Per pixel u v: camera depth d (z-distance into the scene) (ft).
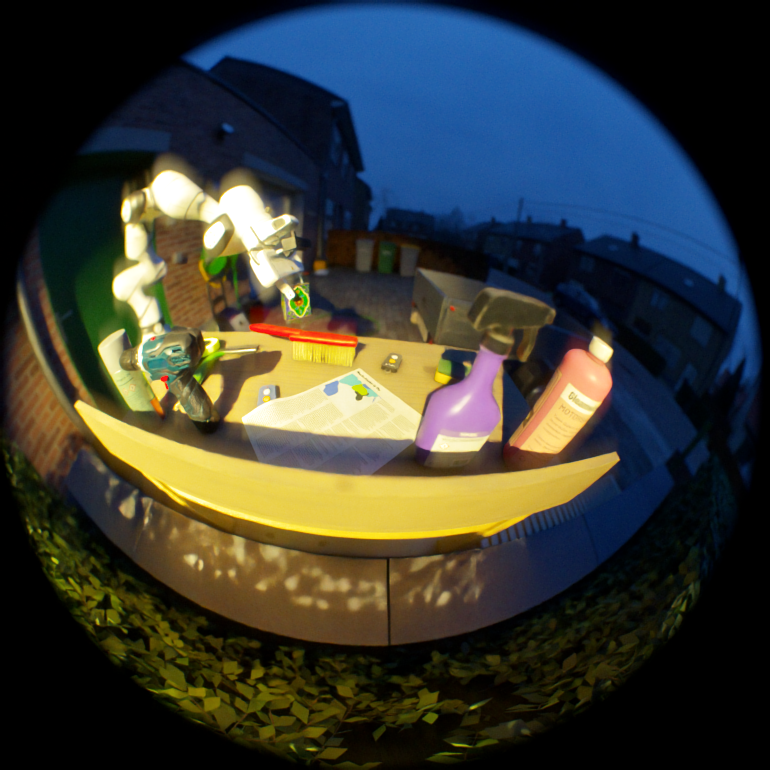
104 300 1.886
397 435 1.170
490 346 0.643
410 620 0.980
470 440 0.856
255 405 1.202
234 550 1.193
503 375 1.807
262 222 1.073
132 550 0.683
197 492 0.680
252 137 3.742
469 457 0.957
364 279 15.258
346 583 1.199
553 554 1.291
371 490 0.528
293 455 0.988
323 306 9.793
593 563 1.050
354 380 1.499
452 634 0.855
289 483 0.508
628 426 5.367
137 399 0.721
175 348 0.629
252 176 6.010
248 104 2.160
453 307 3.930
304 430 1.118
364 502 0.551
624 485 3.226
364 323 8.605
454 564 1.361
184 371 0.756
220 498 0.668
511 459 1.008
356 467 0.990
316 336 1.531
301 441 1.060
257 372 1.447
